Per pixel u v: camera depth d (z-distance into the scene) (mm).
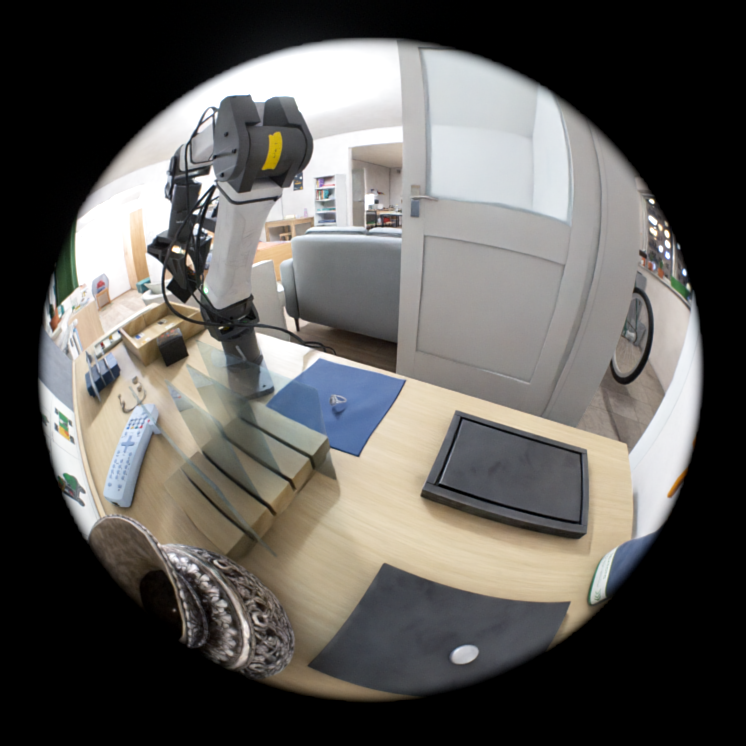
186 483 217
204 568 101
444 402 368
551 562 166
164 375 423
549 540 187
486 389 1323
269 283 1512
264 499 216
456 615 135
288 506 241
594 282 802
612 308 807
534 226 812
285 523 225
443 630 125
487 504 222
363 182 6140
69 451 175
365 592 160
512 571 171
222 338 368
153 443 288
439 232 1027
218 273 305
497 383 1273
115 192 1680
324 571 187
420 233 1069
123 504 183
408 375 1529
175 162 236
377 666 97
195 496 207
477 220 920
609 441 276
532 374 1160
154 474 247
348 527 225
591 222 657
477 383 1333
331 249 1532
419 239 1087
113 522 68
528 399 1222
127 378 414
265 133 159
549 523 191
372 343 1972
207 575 96
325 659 102
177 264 380
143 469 248
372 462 289
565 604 107
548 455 260
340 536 217
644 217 1488
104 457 243
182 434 309
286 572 182
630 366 1713
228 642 59
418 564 192
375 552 204
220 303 334
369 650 113
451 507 237
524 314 1042
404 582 167
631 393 1402
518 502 218
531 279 947
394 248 1351
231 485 224
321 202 4653
